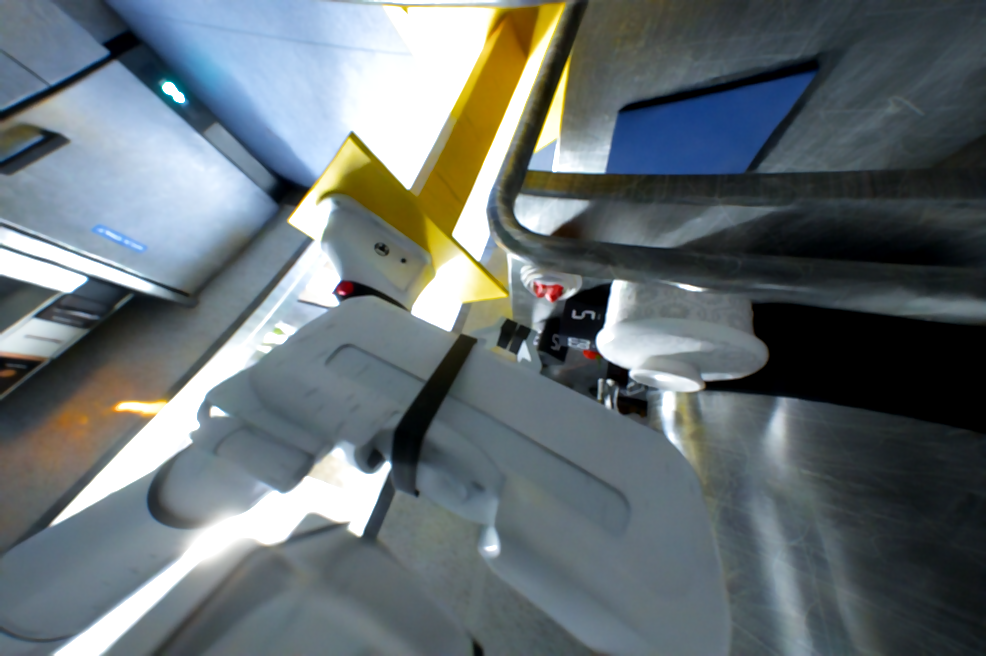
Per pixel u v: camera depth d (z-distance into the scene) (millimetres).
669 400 300
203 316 1408
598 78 408
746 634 203
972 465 194
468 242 1635
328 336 131
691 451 261
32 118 1050
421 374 124
